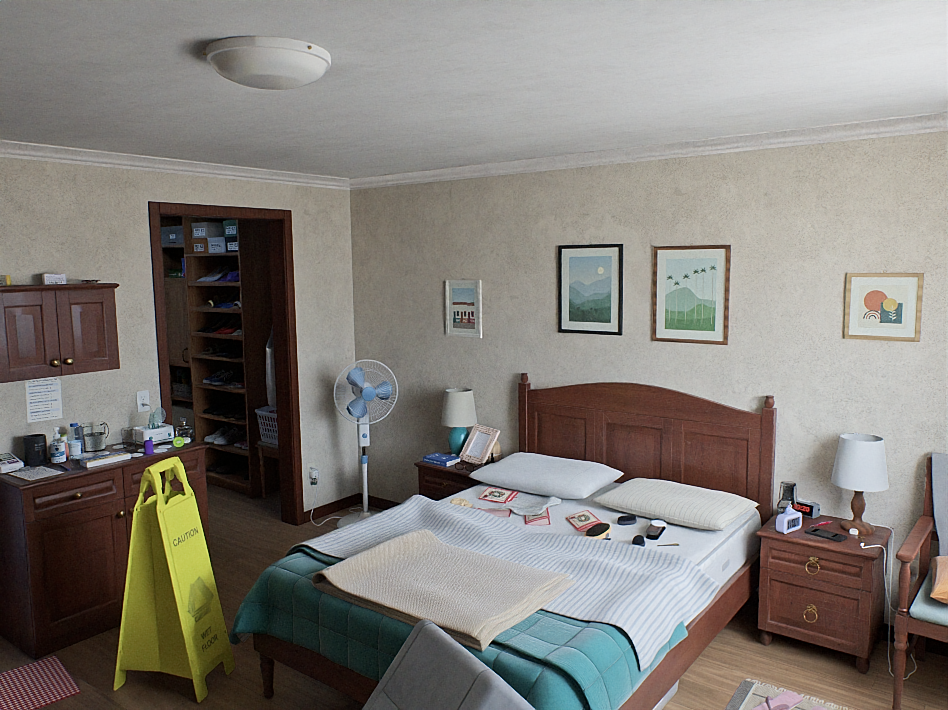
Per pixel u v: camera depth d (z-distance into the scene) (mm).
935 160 3145
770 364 3640
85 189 3818
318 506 5217
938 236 3167
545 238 4335
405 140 3607
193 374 5994
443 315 4861
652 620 2537
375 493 5424
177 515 3072
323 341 5158
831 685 3092
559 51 2117
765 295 3621
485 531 3253
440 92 2605
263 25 1855
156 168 4103
